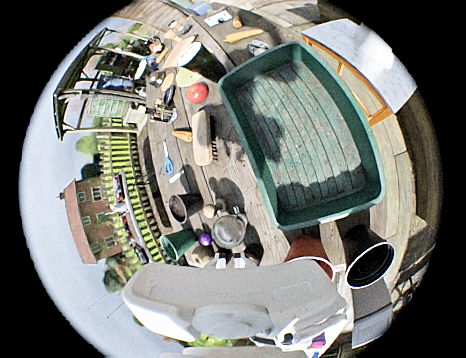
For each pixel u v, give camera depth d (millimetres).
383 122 406
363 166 154
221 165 329
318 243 195
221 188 342
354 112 119
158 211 2261
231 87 250
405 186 347
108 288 9139
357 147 155
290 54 154
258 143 265
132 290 57
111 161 1818
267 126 246
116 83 1275
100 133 1627
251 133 255
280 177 256
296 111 209
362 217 168
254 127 264
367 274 104
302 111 203
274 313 54
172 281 87
